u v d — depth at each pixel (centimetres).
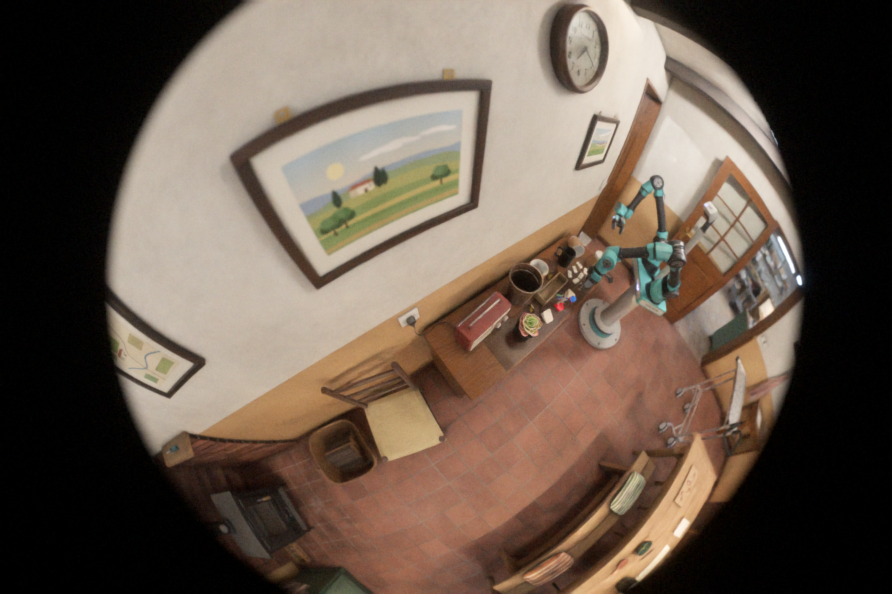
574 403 146.4
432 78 25.3
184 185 10.2
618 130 75.1
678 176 115.1
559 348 173.8
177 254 13.7
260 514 45.1
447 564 65.0
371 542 73.3
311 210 30.2
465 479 115.9
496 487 111.4
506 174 56.4
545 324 99.2
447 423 141.0
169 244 11.5
